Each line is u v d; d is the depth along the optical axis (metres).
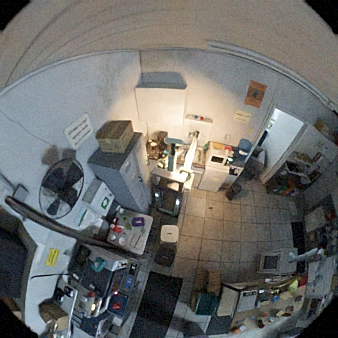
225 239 2.044
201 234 2.155
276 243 1.762
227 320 0.849
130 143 1.195
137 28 0.296
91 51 0.581
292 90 1.040
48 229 0.587
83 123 0.881
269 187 2.603
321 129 0.980
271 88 1.210
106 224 1.492
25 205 0.412
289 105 1.240
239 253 1.809
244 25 0.152
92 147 1.074
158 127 2.395
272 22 0.070
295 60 0.203
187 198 2.692
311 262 0.968
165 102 1.665
